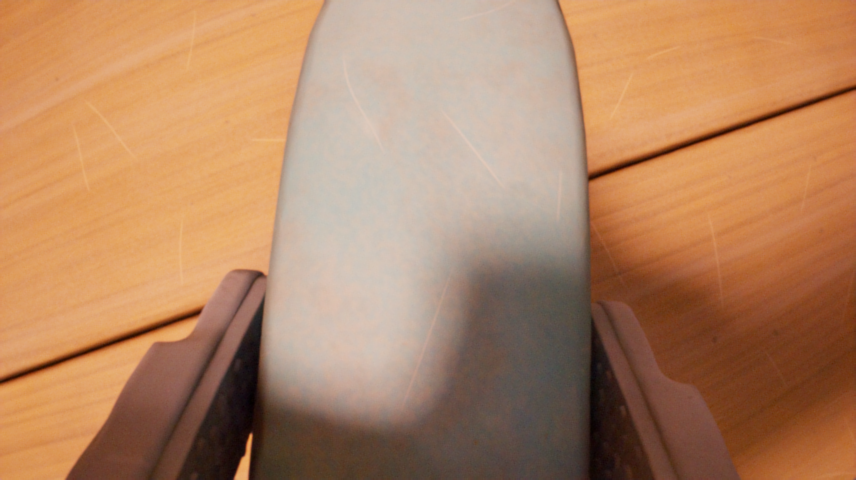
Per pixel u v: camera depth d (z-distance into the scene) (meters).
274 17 0.188
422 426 0.066
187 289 0.178
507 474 0.065
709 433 0.066
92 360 0.175
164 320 0.183
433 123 0.080
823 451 0.181
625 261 0.184
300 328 0.072
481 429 0.066
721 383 0.182
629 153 0.188
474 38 0.086
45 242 0.177
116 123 0.182
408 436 0.066
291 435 0.068
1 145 0.180
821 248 0.188
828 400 0.183
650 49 0.192
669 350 0.182
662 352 0.182
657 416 0.069
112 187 0.180
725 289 0.185
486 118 0.081
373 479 0.064
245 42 0.186
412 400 0.068
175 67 0.185
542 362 0.071
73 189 0.179
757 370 0.183
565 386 0.071
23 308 0.175
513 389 0.069
